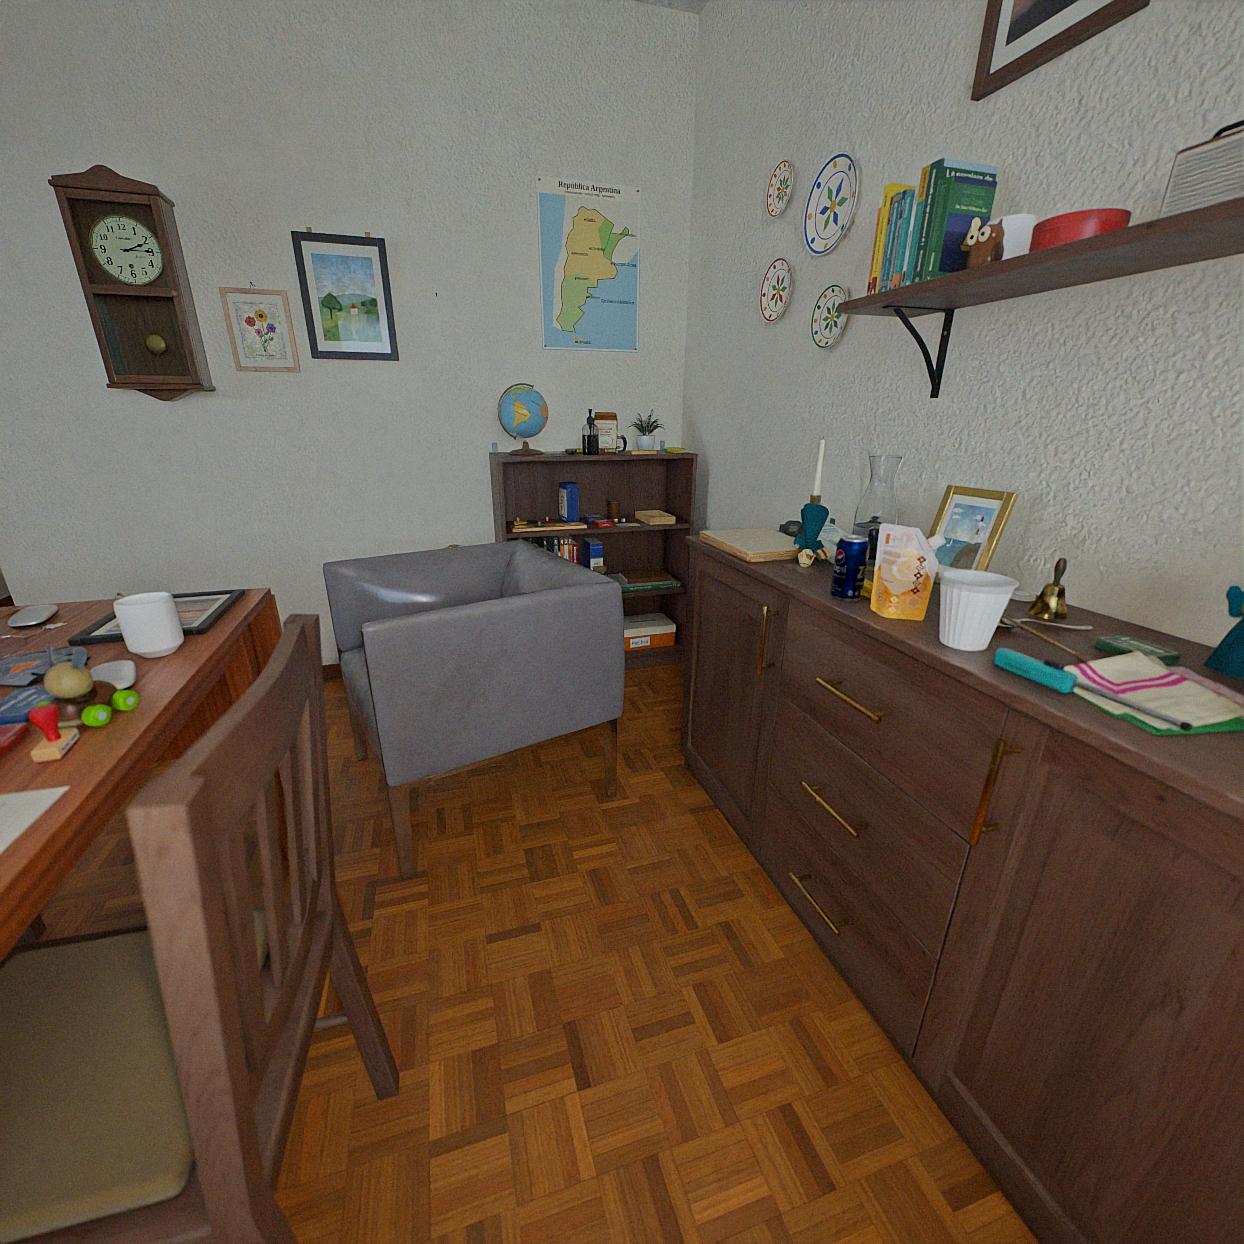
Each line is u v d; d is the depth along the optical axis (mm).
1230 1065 587
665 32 2219
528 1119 1007
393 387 2352
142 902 1449
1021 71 1097
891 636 958
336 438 2353
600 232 2382
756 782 1477
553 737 1632
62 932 1365
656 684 2621
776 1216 886
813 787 1187
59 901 1452
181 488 2254
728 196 2165
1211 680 761
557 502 2672
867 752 1062
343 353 2243
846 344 1648
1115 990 687
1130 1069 680
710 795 1842
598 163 2299
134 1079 624
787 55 1764
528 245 2324
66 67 1793
